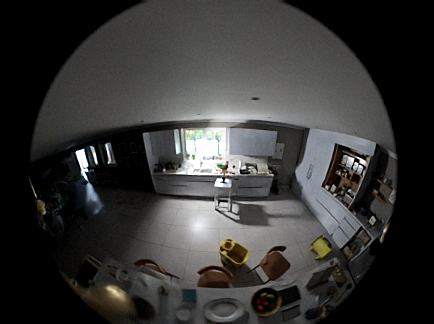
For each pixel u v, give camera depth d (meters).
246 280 1.209
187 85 0.495
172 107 1.057
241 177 2.979
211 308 0.466
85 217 1.840
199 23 0.098
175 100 0.787
